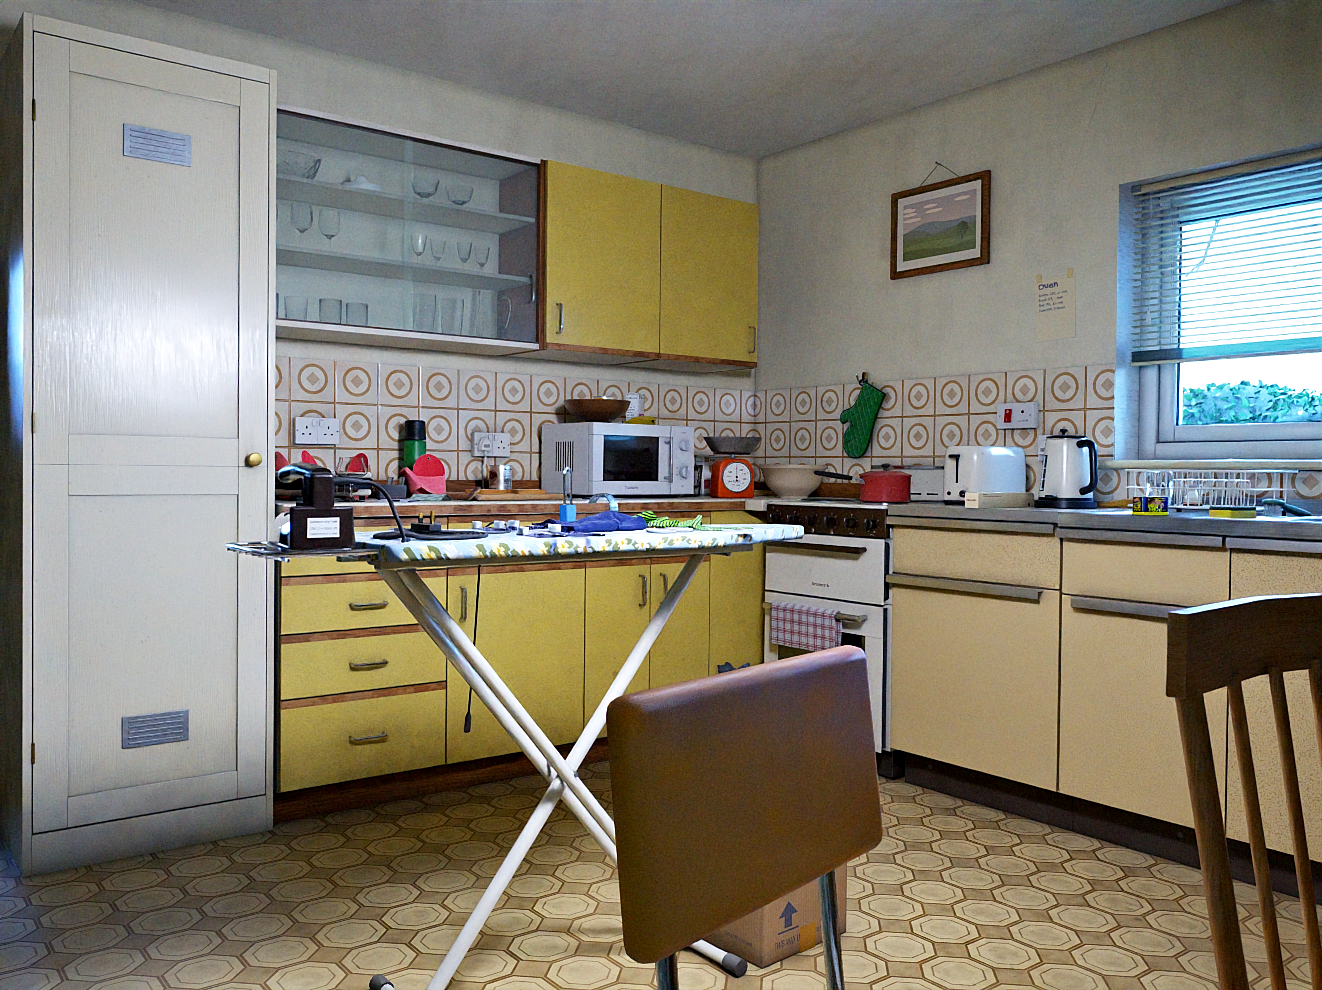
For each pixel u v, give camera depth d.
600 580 3.619
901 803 3.287
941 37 3.446
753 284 4.367
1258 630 1.139
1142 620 2.801
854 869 2.736
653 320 4.060
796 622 3.665
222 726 2.907
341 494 3.303
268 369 2.957
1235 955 1.016
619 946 2.279
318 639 3.033
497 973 2.151
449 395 3.895
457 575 3.294
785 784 0.946
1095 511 3.055
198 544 2.860
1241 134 3.165
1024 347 3.736
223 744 2.909
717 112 4.188
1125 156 3.446
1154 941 2.331
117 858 2.748
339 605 3.070
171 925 2.360
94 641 2.713
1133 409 3.543
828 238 4.460
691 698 0.862
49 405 2.635
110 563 2.732
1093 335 3.533
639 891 0.803
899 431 4.161
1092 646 2.911
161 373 2.797
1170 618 1.027
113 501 2.733
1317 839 2.474
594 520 2.087
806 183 4.559
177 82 2.800
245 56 3.444
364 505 3.088
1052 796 3.093
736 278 4.310
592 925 2.383
